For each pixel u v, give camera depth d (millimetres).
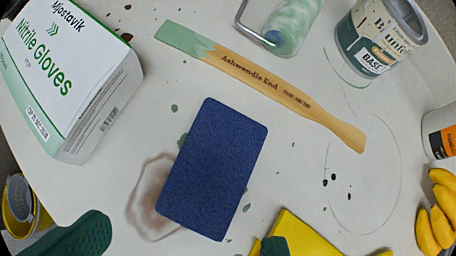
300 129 258
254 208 228
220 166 222
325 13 314
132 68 195
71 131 153
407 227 258
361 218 247
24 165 185
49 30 163
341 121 267
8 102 193
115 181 209
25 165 185
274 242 84
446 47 252
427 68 316
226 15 277
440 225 209
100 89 164
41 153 195
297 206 236
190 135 224
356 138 266
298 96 262
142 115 230
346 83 287
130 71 195
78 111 155
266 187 236
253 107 253
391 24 193
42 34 161
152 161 221
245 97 254
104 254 187
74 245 67
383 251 241
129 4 257
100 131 203
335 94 279
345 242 236
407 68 335
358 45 259
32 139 195
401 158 281
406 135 294
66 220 186
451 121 228
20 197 697
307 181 245
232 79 257
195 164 218
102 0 253
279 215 220
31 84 148
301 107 260
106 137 217
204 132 227
